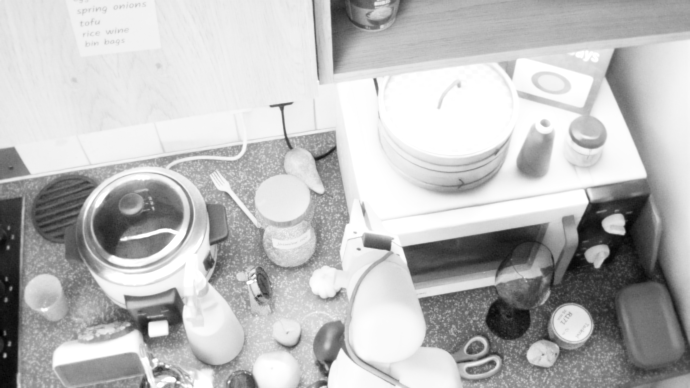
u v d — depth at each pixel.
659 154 1.369
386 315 0.813
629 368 1.320
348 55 0.998
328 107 1.532
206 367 1.339
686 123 1.252
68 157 1.521
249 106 0.975
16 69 0.845
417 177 1.186
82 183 1.523
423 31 1.017
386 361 0.835
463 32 1.016
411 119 1.150
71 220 1.475
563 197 1.198
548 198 1.197
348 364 0.843
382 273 0.876
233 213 1.495
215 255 1.392
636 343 1.279
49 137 0.955
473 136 1.134
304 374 1.331
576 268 1.397
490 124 1.145
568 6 1.040
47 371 1.335
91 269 1.267
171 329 1.376
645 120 1.405
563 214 1.209
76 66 0.860
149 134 1.507
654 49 1.321
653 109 1.365
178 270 1.266
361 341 0.825
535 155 1.165
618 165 1.224
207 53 0.883
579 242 1.306
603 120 1.270
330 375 0.877
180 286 1.307
